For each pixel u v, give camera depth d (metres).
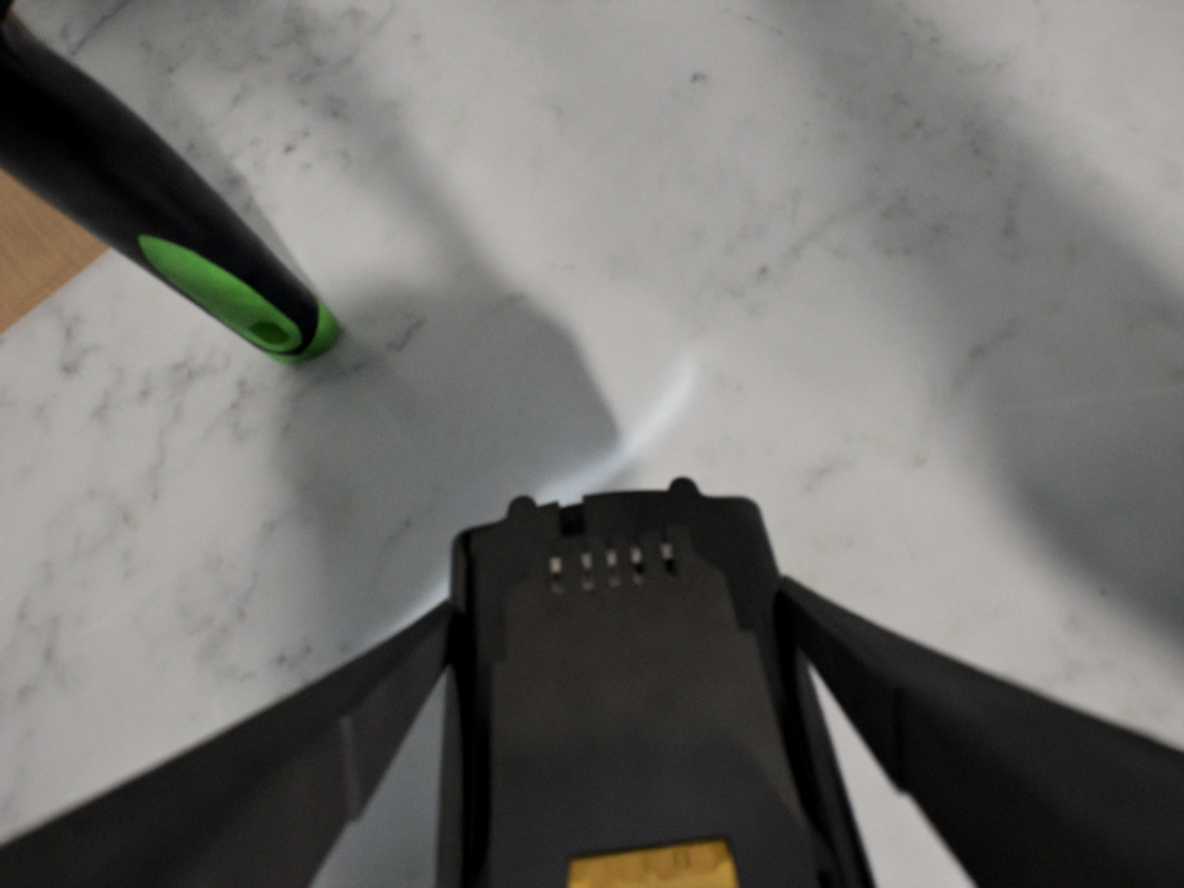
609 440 0.224
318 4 0.286
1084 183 0.239
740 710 0.108
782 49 0.264
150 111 0.276
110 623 0.218
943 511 0.210
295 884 0.067
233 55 0.281
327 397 0.235
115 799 0.061
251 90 0.276
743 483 0.217
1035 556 0.205
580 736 0.107
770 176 0.248
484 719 0.118
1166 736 0.189
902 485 0.214
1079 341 0.223
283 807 0.066
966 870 0.065
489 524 0.147
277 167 0.264
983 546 0.207
